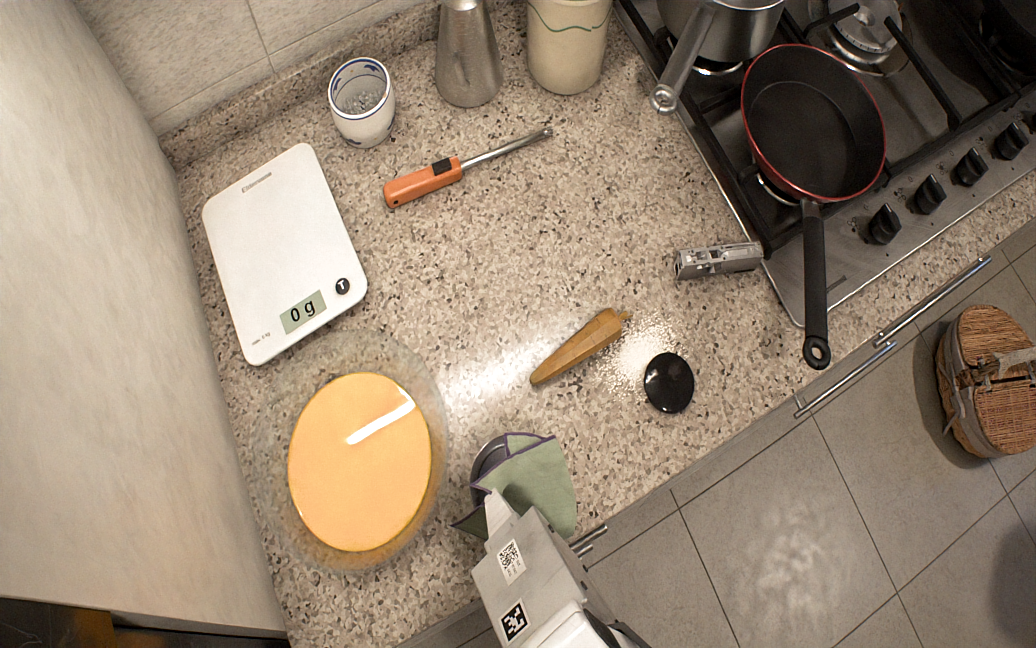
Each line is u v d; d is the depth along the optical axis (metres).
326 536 0.648
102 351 0.455
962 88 0.869
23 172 0.410
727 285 0.775
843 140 0.778
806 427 1.634
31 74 0.466
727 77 0.871
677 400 0.721
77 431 0.380
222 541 0.571
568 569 0.406
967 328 1.549
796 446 1.618
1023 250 1.795
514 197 0.818
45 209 0.428
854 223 0.794
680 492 1.589
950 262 0.781
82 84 0.576
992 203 0.811
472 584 0.669
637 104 0.863
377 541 0.646
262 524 0.691
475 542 0.683
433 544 0.683
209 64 0.766
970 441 1.517
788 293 0.763
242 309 0.755
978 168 0.790
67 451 0.360
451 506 0.696
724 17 0.758
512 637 0.401
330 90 0.804
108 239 0.534
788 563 1.523
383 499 0.660
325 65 0.844
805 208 0.709
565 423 0.724
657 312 0.764
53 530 0.318
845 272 0.772
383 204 0.818
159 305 0.618
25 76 0.454
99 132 0.588
